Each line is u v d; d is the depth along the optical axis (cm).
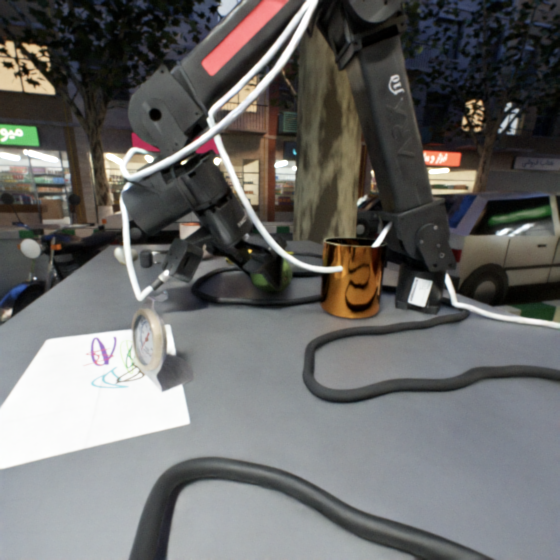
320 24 36.9
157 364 24.4
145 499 15.7
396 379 24.9
